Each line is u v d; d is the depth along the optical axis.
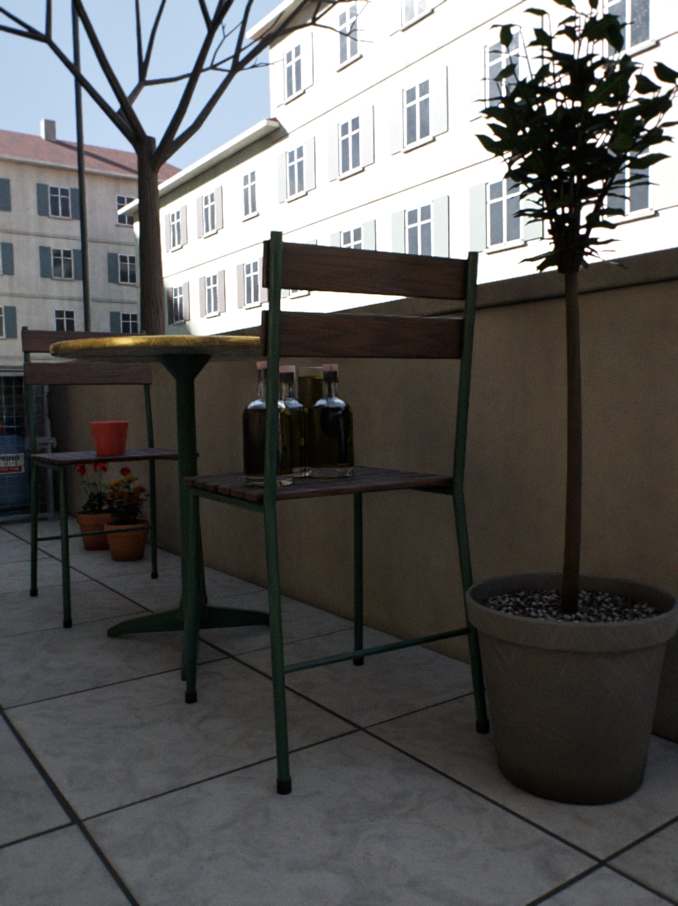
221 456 2.648
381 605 1.956
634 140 1.141
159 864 0.990
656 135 1.126
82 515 3.125
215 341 1.572
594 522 1.416
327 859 0.993
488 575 1.644
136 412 3.284
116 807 1.137
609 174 1.126
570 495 1.179
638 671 1.083
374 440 1.942
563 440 1.464
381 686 1.591
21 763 1.282
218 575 2.654
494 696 1.175
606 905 0.893
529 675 1.102
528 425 1.531
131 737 1.372
